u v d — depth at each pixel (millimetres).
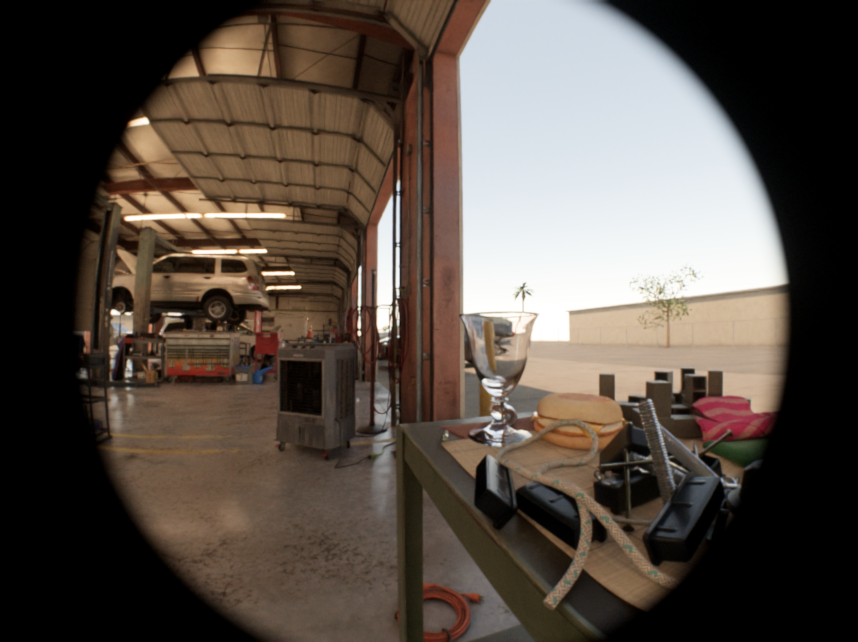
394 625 954
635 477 193
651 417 172
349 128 4379
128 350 6266
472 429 392
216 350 6576
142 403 4118
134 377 6109
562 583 124
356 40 3926
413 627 408
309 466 2368
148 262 6880
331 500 1855
